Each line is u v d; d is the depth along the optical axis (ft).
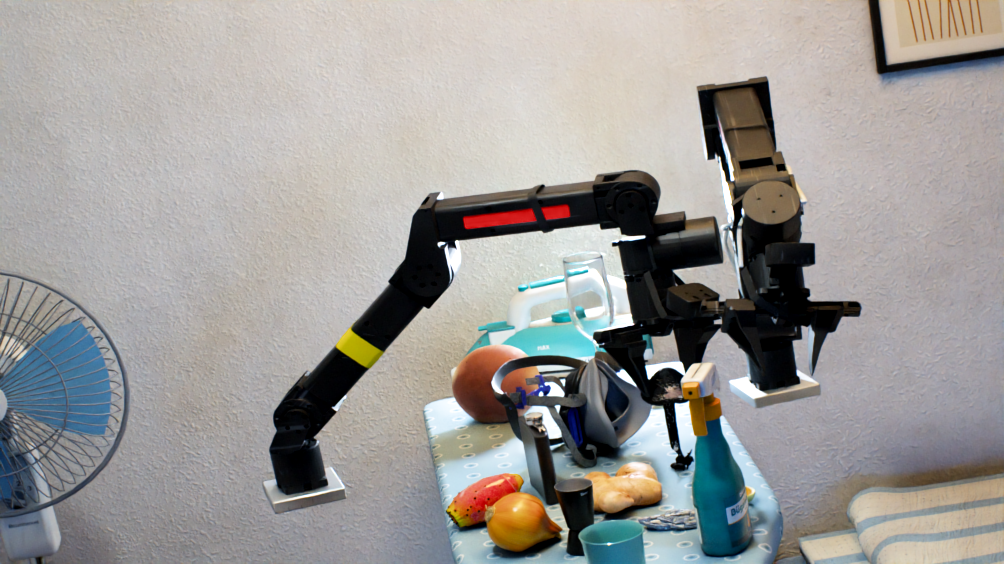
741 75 10.344
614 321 10.022
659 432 8.920
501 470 8.753
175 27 10.061
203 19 10.061
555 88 10.290
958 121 10.496
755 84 8.563
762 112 8.393
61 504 10.690
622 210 8.151
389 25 10.140
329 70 10.178
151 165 10.239
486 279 10.534
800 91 10.390
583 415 8.649
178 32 10.069
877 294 10.718
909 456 10.982
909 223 10.625
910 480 11.021
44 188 10.229
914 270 10.698
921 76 10.417
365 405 10.669
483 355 9.379
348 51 10.159
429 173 10.359
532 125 10.332
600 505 8.000
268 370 10.577
